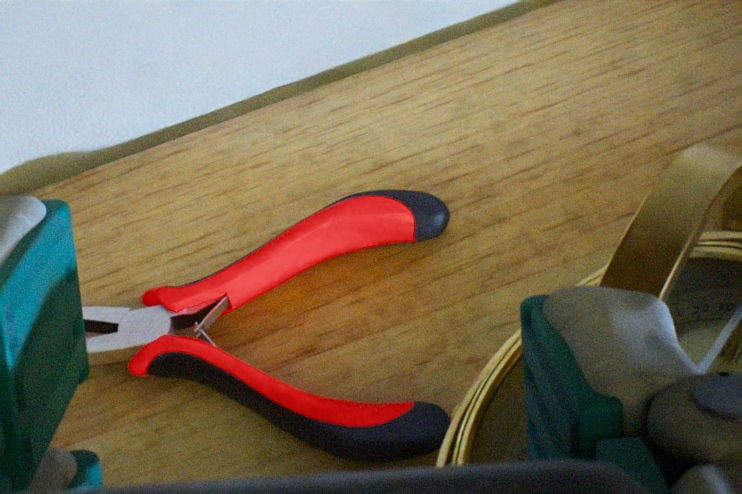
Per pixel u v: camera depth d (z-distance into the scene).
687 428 0.141
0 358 0.150
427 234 0.515
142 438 0.502
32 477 0.155
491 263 0.519
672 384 0.150
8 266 0.155
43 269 0.160
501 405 0.369
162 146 0.570
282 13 0.557
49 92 0.551
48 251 0.164
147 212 0.554
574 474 0.055
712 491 0.131
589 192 0.529
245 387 0.490
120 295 0.535
